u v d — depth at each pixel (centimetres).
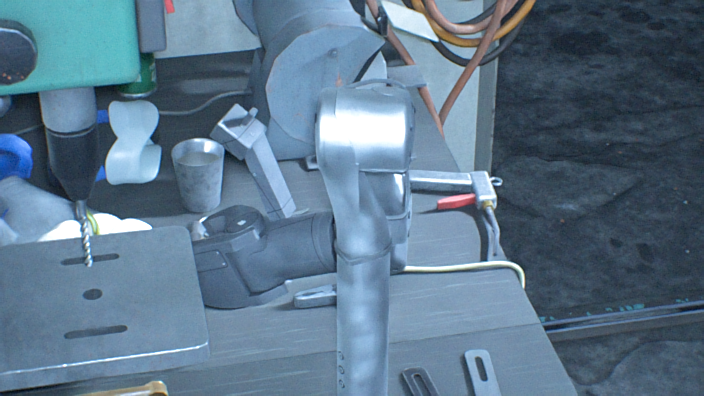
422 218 181.8
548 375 155.0
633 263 332.7
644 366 299.7
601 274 328.9
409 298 167.0
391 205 127.3
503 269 172.1
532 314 164.4
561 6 456.4
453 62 230.9
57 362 114.7
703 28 442.6
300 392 152.4
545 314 316.0
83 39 104.1
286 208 144.1
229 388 152.9
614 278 327.7
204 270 145.7
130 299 122.1
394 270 137.1
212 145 183.2
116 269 125.9
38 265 126.4
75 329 118.5
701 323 313.4
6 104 121.8
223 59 220.2
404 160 108.1
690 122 390.2
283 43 174.6
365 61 178.6
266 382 153.8
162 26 106.6
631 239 341.8
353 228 112.4
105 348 116.3
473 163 249.2
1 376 113.6
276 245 141.1
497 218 349.4
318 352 158.3
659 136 383.6
